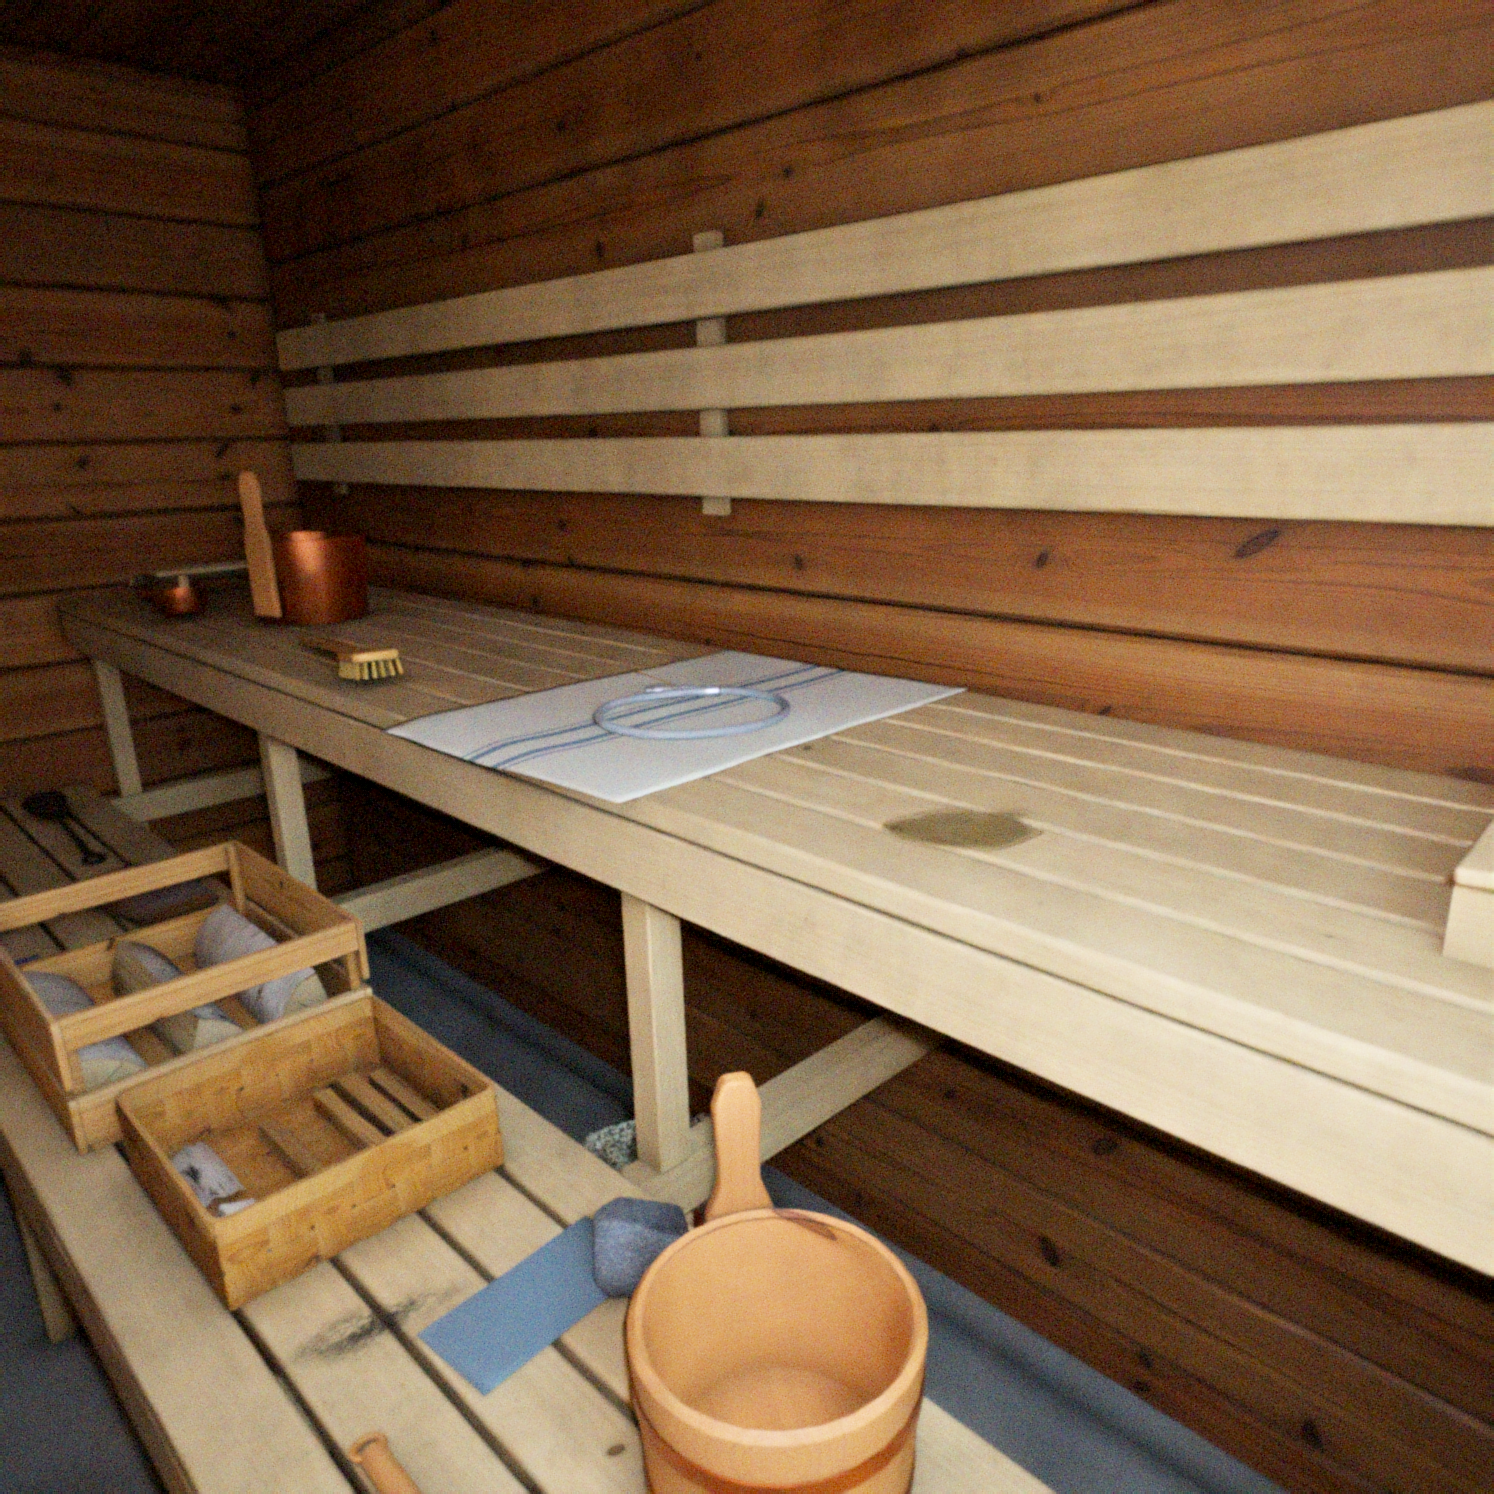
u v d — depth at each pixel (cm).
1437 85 97.5
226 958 159.0
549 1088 242.5
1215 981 68.7
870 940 87.3
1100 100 118.5
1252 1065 66.3
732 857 98.4
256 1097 130.6
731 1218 89.2
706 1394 90.3
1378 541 108.6
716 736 124.8
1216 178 107.8
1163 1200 143.3
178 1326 100.6
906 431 145.7
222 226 262.3
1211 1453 146.7
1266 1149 66.9
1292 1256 132.0
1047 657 138.0
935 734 124.8
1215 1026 67.5
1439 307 97.1
